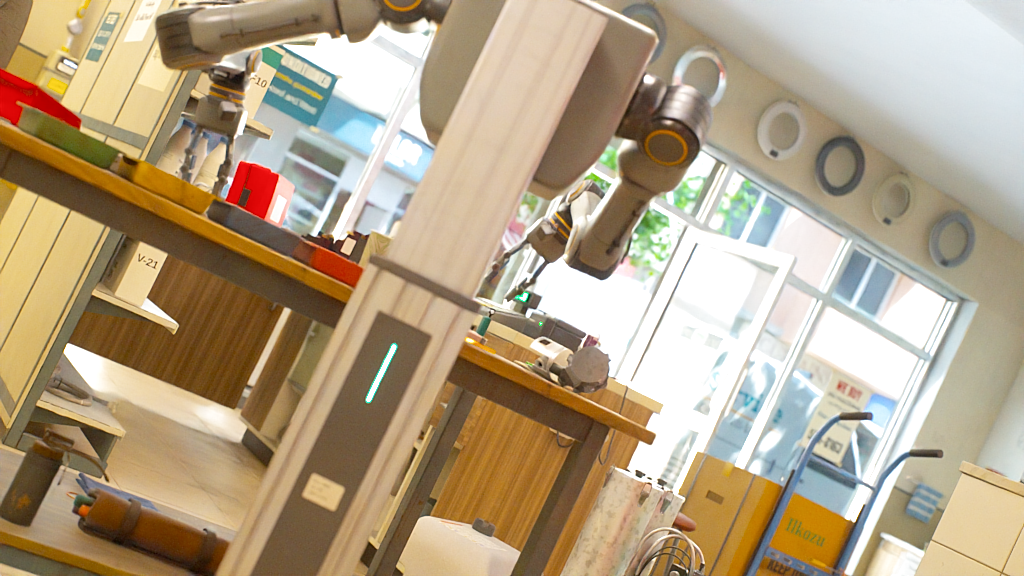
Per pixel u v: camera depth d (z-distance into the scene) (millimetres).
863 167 9800
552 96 1887
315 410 1861
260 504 1852
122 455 4780
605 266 2329
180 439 5628
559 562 4771
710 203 9646
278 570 1847
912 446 10606
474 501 4586
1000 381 10873
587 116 1993
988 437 10903
